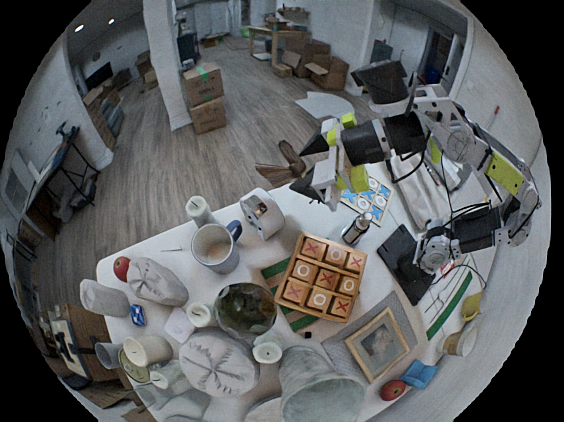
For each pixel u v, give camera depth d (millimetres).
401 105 160
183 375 253
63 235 1103
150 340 258
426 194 518
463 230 220
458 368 131
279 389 274
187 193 1391
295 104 1985
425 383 169
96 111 1207
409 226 473
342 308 336
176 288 324
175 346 313
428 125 148
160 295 283
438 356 250
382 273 412
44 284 662
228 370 242
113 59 2242
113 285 363
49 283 723
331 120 312
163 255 425
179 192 1395
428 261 302
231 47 3673
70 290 825
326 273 373
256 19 4146
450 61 1140
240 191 1403
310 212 492
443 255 258
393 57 2774
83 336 450
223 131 1732
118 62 2459
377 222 473
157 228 1245
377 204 501
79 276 936
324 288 366
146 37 2379
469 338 176
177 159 1565
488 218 162
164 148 1647
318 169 248
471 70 447
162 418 154
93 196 1341
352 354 303
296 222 478
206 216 384
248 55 3113
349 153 245
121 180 1467
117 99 2462
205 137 1696
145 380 195
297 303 376
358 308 373
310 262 395
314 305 341
